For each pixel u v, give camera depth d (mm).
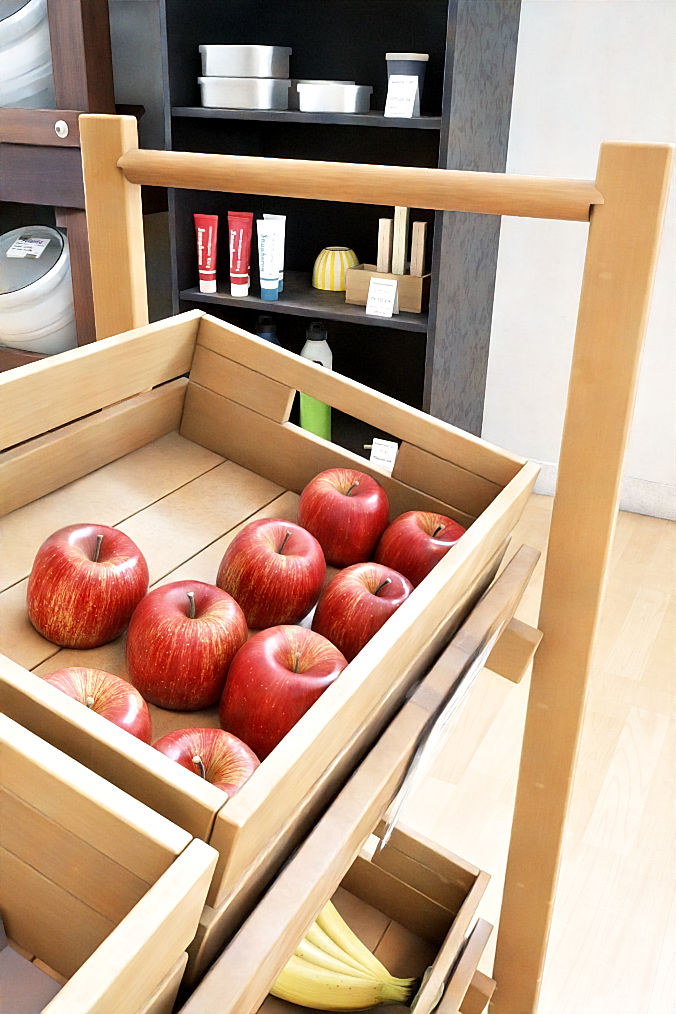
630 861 1301
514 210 595
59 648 515
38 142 2009
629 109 2050
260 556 546
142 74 2534
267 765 347
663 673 1721
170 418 727
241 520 668
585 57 2051
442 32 1937
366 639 531
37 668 498
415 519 622
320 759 394
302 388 681
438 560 603
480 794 1415
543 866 775
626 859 1304
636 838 1341
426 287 1895
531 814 761
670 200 2080
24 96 2054
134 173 705
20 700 350
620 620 1887
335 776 448
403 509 681
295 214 2228
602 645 1801
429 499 668
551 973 1133
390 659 438
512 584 623
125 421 671
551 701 714
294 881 387
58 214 2106
